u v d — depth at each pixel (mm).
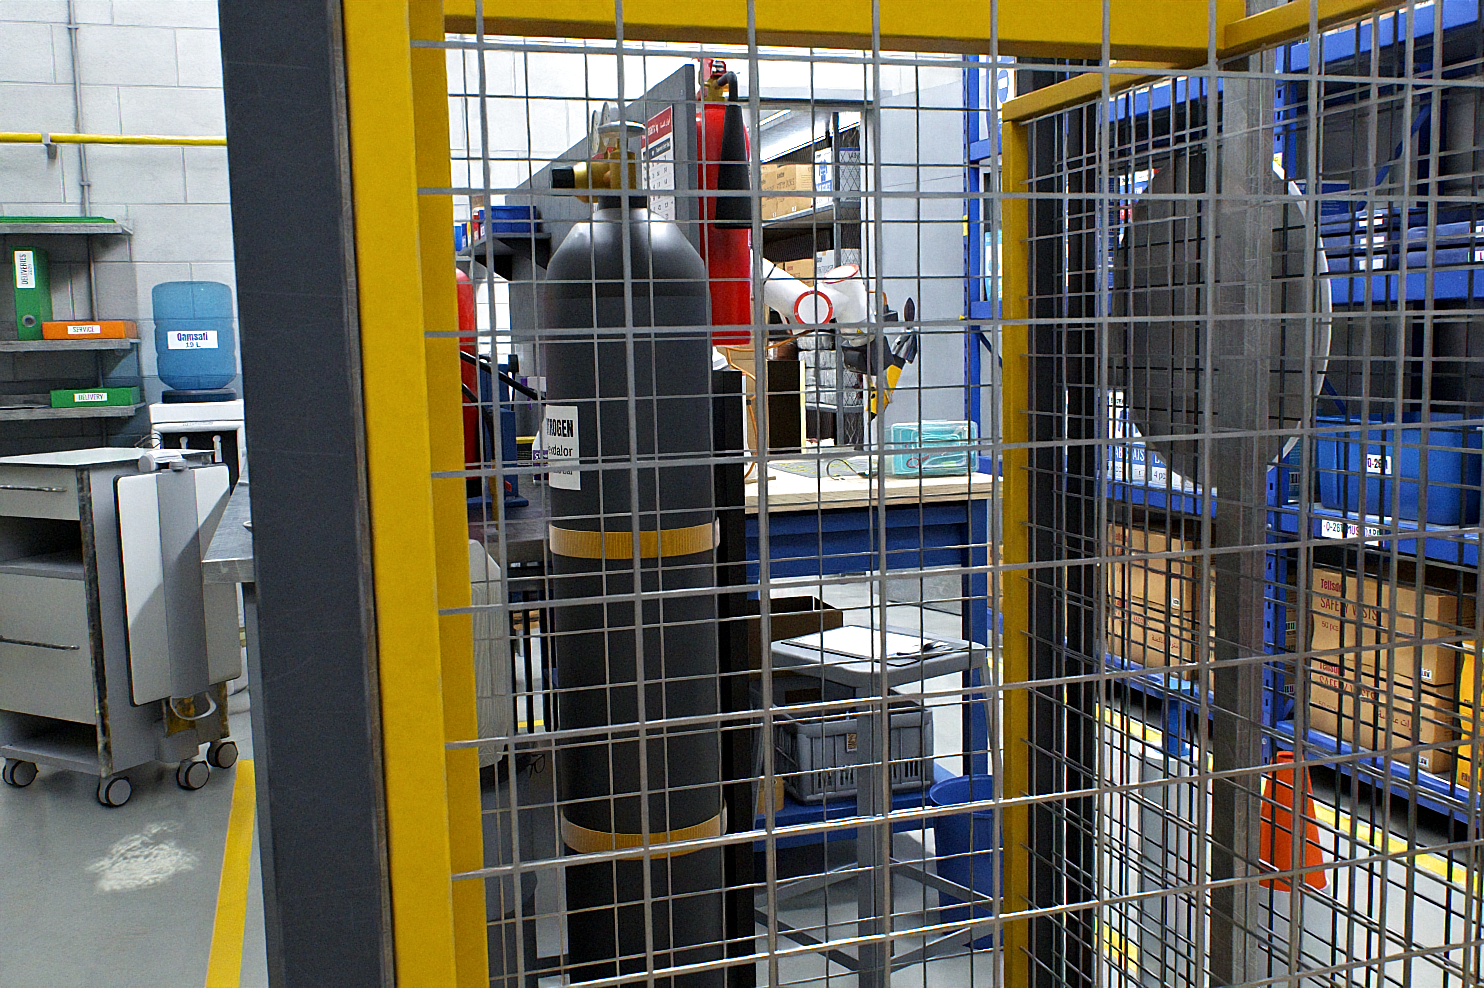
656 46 5647
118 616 3540
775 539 2739
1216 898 1462
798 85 5840
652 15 1154
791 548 2751
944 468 2897
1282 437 1505
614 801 1890
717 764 1956
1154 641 4106
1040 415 1827
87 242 5090
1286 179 1375
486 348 5569
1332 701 3401
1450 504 3056
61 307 5099
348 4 657
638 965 1913
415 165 675
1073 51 1298
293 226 656
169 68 5124
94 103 5062
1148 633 4134
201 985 2551
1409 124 857
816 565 2770
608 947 1920
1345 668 1434
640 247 1823
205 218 5212
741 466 1953
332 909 694
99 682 3492
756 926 2749
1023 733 1805
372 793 694
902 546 2821
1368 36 3098
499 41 5462
